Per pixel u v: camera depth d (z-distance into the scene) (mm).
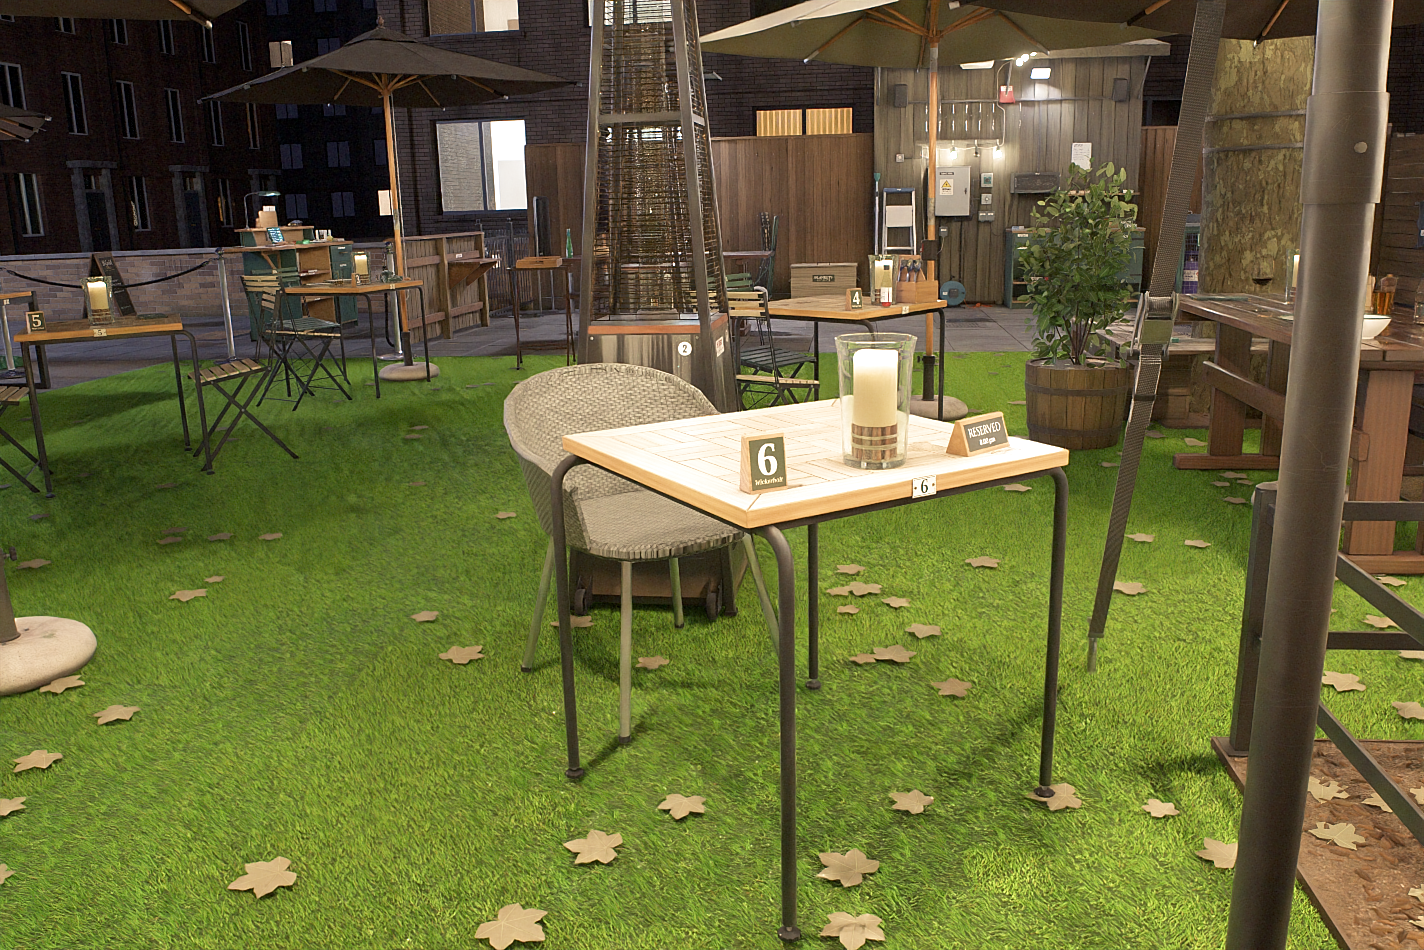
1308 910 1838
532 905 1916
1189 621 3141
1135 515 4215
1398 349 3043
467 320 11346
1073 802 2184
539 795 2299
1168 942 1764
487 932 1830
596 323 3263
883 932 1832
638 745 2497
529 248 13462
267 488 4978
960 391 7019
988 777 2323
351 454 5634
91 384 8408
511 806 2258
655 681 2835
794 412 2417
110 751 2511
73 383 8484
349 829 2164
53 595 3577
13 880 2004
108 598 3540
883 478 1817
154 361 9697
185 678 2899
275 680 2901
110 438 6228
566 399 2870
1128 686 2736
